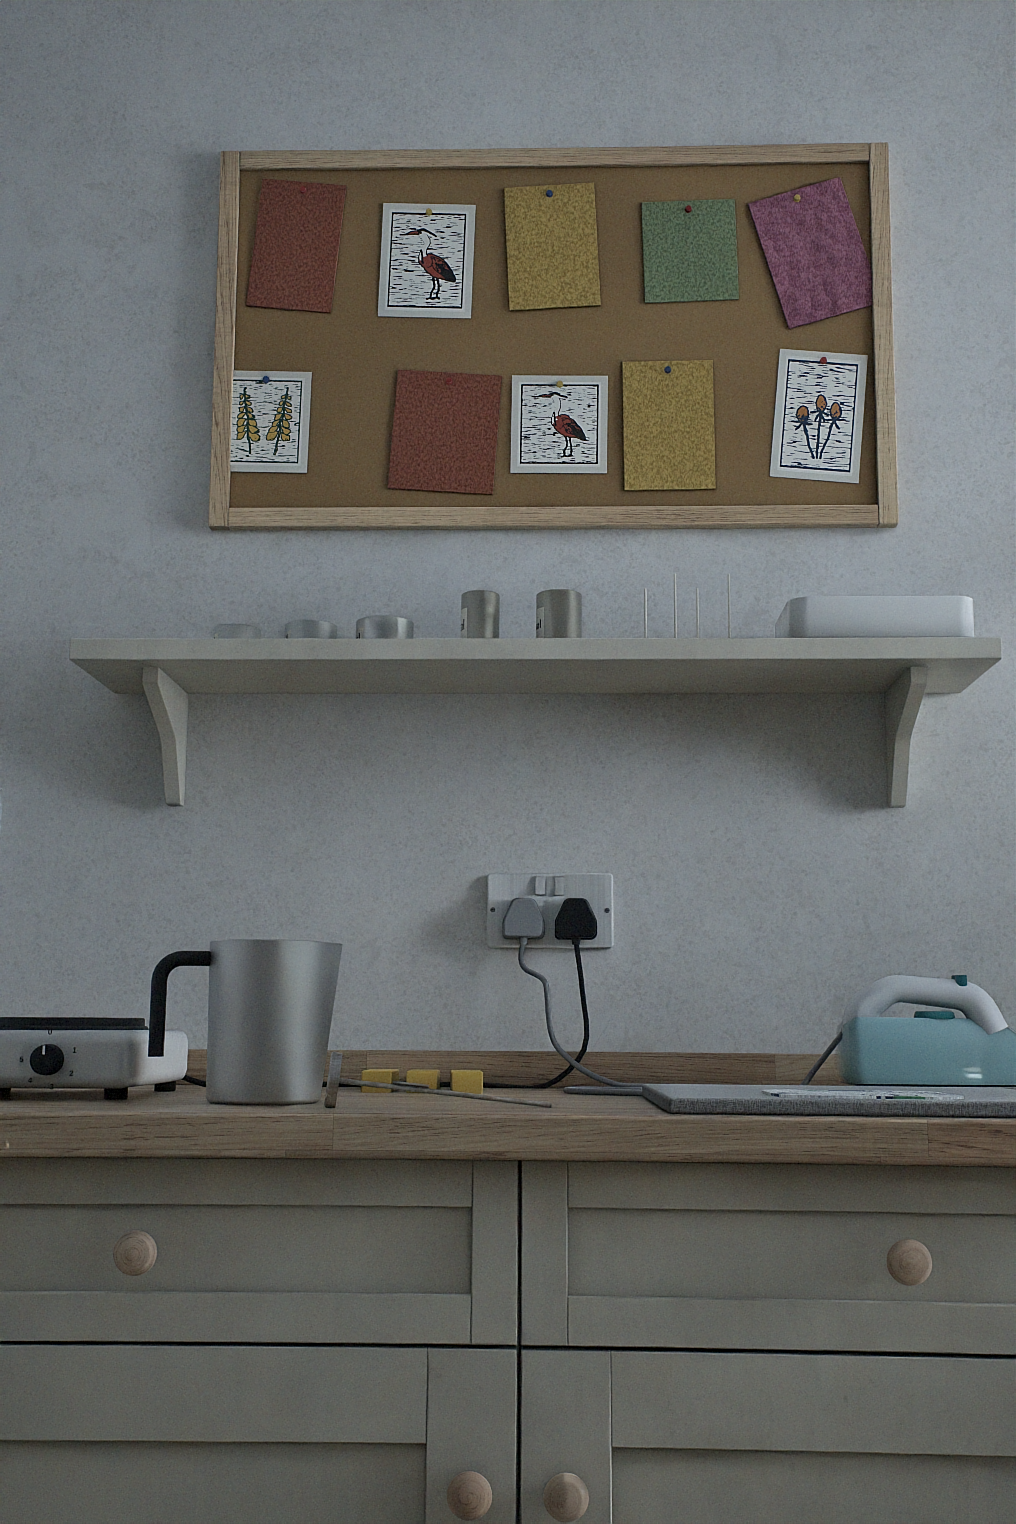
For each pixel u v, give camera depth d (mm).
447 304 1969
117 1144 1259
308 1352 1267
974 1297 1265
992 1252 1270
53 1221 1298
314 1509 1256
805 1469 1249
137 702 1914
